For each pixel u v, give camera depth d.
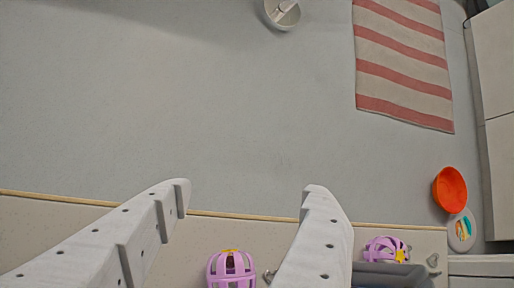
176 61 1.373
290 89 1.553
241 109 1.441
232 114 1.422
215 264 0.366
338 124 1.618
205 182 1.324
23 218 0.305
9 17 1.156
